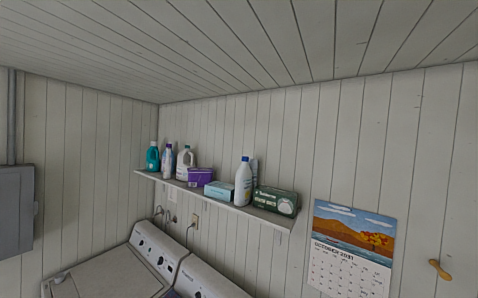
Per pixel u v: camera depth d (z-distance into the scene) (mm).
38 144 939
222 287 872
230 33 442
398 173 581
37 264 974
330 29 400
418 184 552
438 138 527
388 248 590
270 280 867
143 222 1454
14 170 807
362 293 632
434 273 529
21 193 831
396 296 581
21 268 924
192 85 910
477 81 483
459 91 503
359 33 406
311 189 751
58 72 854
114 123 1257
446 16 338
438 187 526
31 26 474
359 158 647
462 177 498
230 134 1038
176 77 803
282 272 828
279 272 838
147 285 998
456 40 407
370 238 620
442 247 520
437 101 529
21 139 886
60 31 489
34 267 964
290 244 806
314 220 737
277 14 365
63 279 999
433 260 525
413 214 558
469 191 490
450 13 331
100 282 996
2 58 723
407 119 569
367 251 625
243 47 504
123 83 965
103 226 1249
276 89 857
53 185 1004
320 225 722
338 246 681
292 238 800
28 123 902
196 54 567
